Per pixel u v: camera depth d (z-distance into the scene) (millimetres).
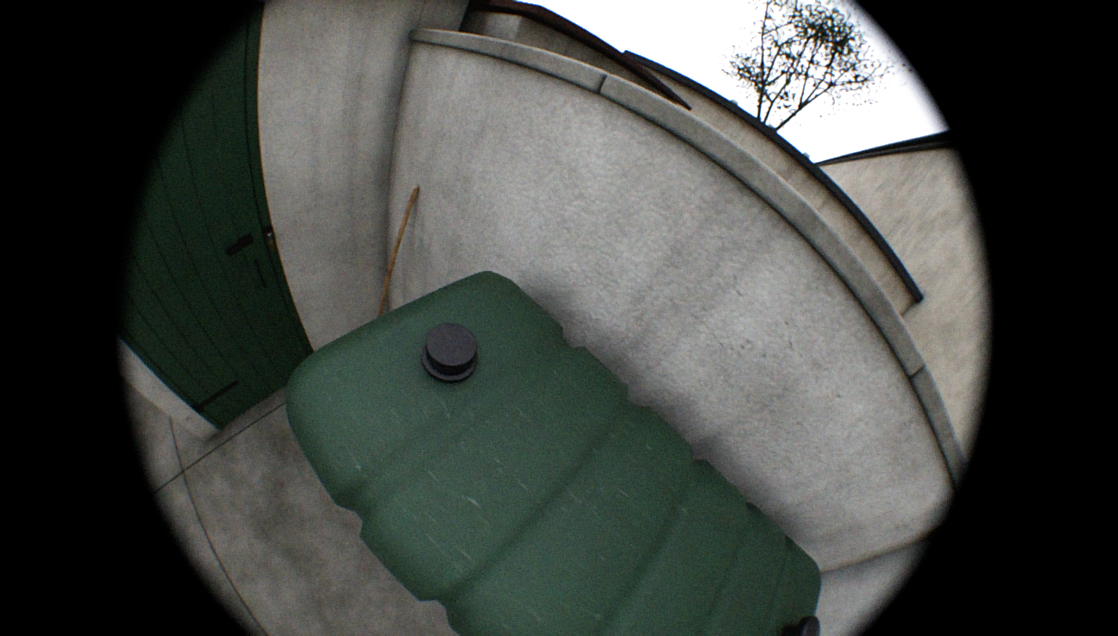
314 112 670
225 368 910
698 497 505
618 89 477
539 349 617
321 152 816
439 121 845
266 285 955
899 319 304
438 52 701
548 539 379
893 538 359
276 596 626
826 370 468
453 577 294
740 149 405
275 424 1243
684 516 474
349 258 1317
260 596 566
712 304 597
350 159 951
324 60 544
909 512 321
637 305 720
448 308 579
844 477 483
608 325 801
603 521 416
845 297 396
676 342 693
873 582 336
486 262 1002
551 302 895
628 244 664
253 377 1121
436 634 905
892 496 371
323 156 836
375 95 817
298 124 651
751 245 493
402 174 1111
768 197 412
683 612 325
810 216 374
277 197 773
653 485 488
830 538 542
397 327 507
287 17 314
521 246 871
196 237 523
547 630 272
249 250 785
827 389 476
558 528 396
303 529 976
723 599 360
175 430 755
